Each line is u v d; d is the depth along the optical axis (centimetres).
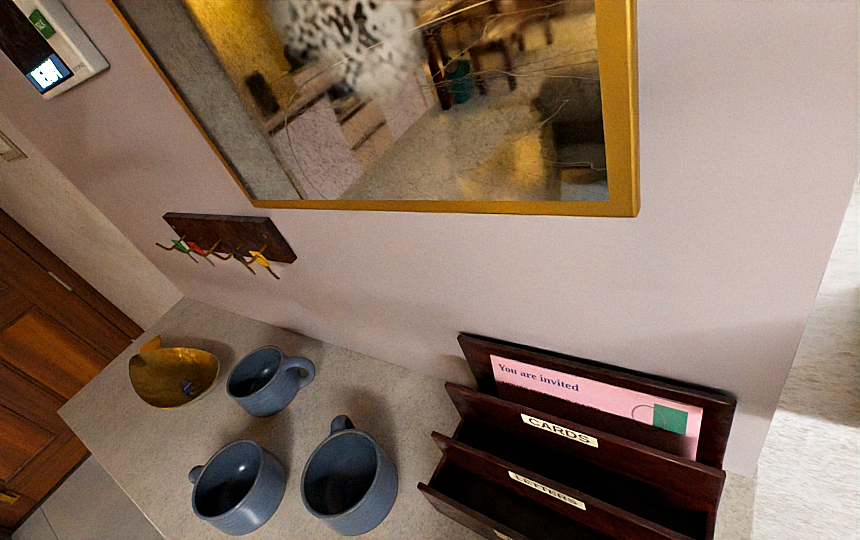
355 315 60.5
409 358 61.5
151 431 76.3
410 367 63.8
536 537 41.5
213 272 81.6
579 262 31.4
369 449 54.0
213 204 58.5
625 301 31.8
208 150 48.4
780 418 34.7
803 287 24.0
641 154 23.4
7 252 188.5
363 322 60.8
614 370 38.5
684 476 32.9
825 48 16.7
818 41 16.7
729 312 27.7
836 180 19.6
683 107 20.7
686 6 18.0
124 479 69.8
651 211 25.5
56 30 42.5
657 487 36.5
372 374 66.7
